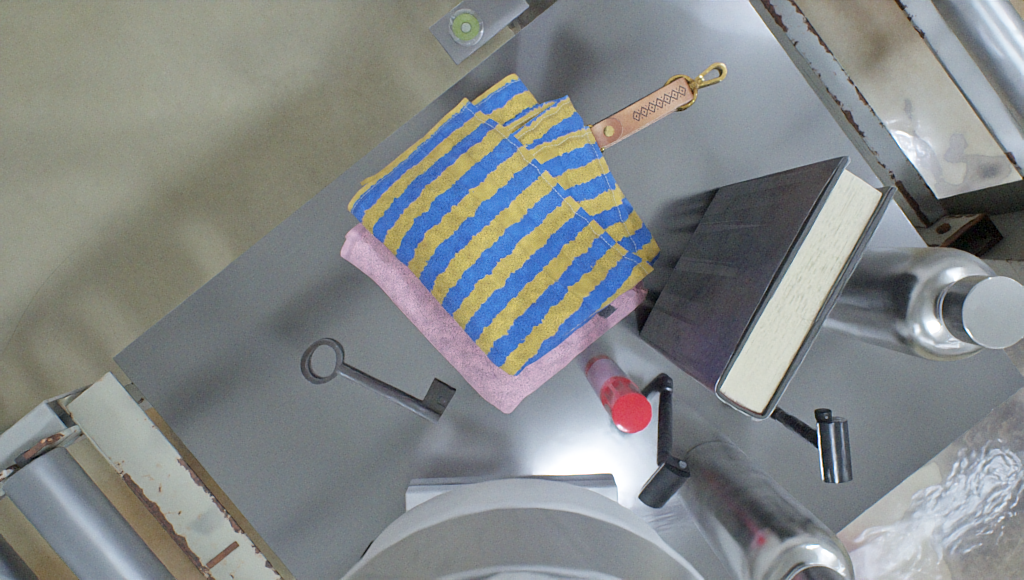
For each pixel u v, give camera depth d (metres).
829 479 0.483
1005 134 0.640
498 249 0.525
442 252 0.517
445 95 0.578
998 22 0.515
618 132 0.578
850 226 0.378
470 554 0.088
